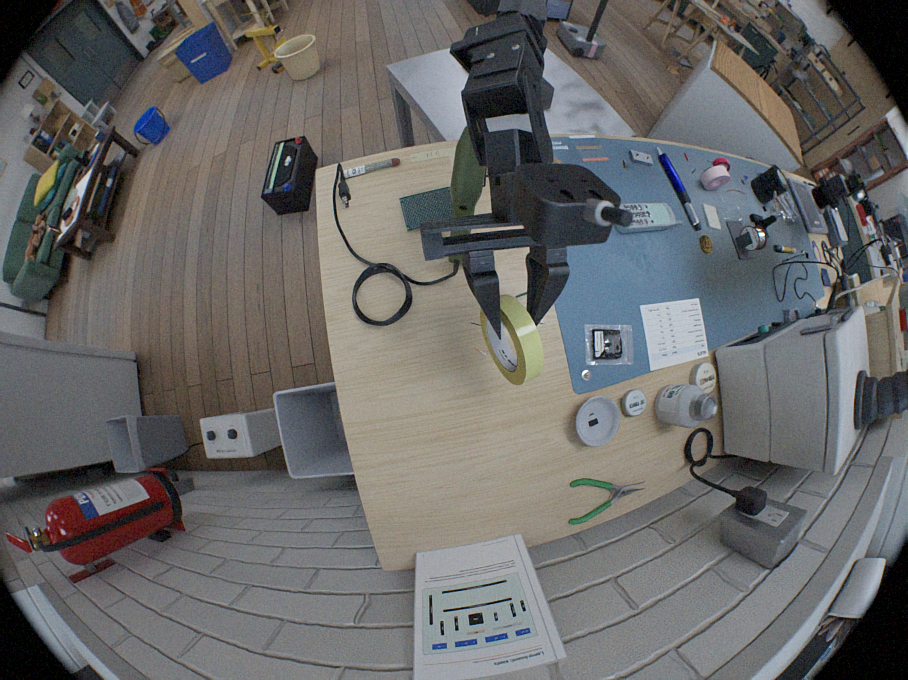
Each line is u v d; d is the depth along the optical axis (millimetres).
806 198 442
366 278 416
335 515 639
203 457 1133
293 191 1130
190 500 707
